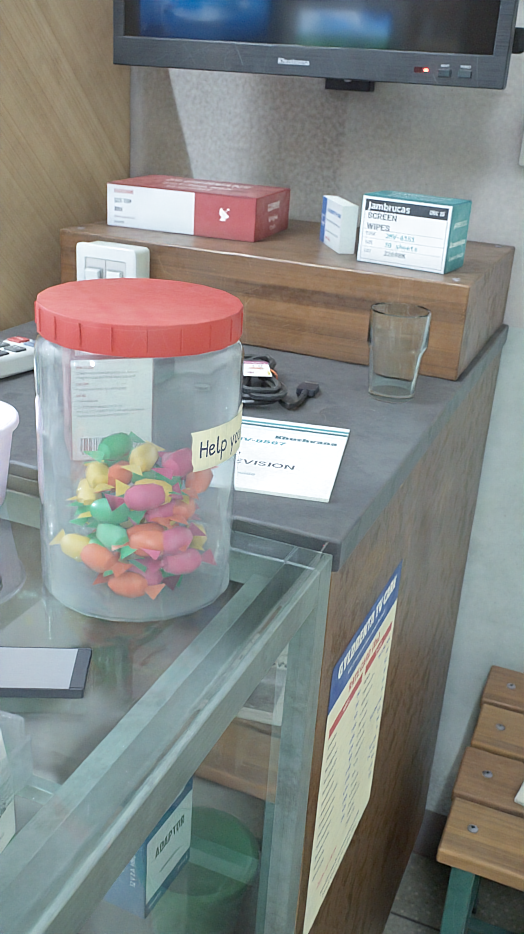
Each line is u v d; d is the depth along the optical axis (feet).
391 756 3.413
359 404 2.838
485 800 3.516
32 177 3.699
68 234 3.515
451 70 3.053
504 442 4.139
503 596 4.396
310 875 2.467
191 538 1.690
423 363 3.140
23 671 1.444
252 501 2.144
